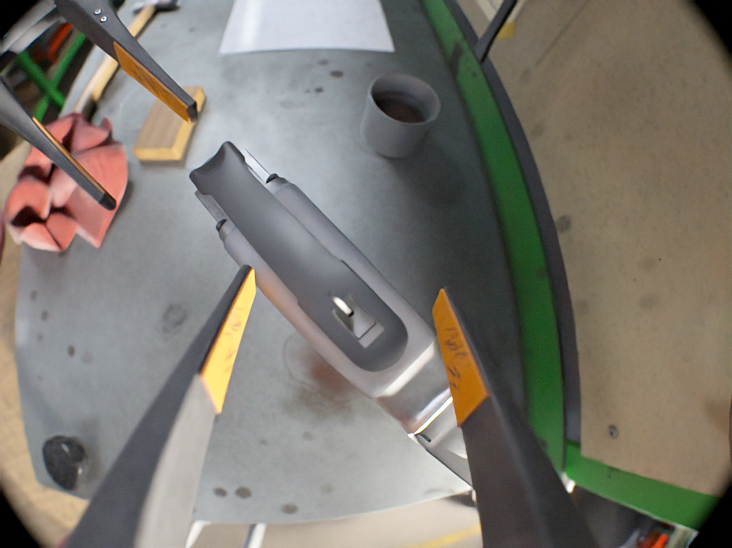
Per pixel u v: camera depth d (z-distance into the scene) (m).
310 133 0.311
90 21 0.061
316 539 0.909
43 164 0.223
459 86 0.360
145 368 0.231
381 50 0.362
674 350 0.109
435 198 0.315
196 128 0.292
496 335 0.291
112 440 0.205
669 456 0.096
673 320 0.111
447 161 0.330
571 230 0.195
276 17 0.353
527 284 0.280
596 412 0.166
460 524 0.999
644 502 0.118
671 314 0.113
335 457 0.241
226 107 0.304
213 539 0.833
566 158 0.189
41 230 0.199
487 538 0.050
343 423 0.250
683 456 0.086
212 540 0.831
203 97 0.296
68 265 0.234
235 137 0.297
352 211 0.297
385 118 0.263
